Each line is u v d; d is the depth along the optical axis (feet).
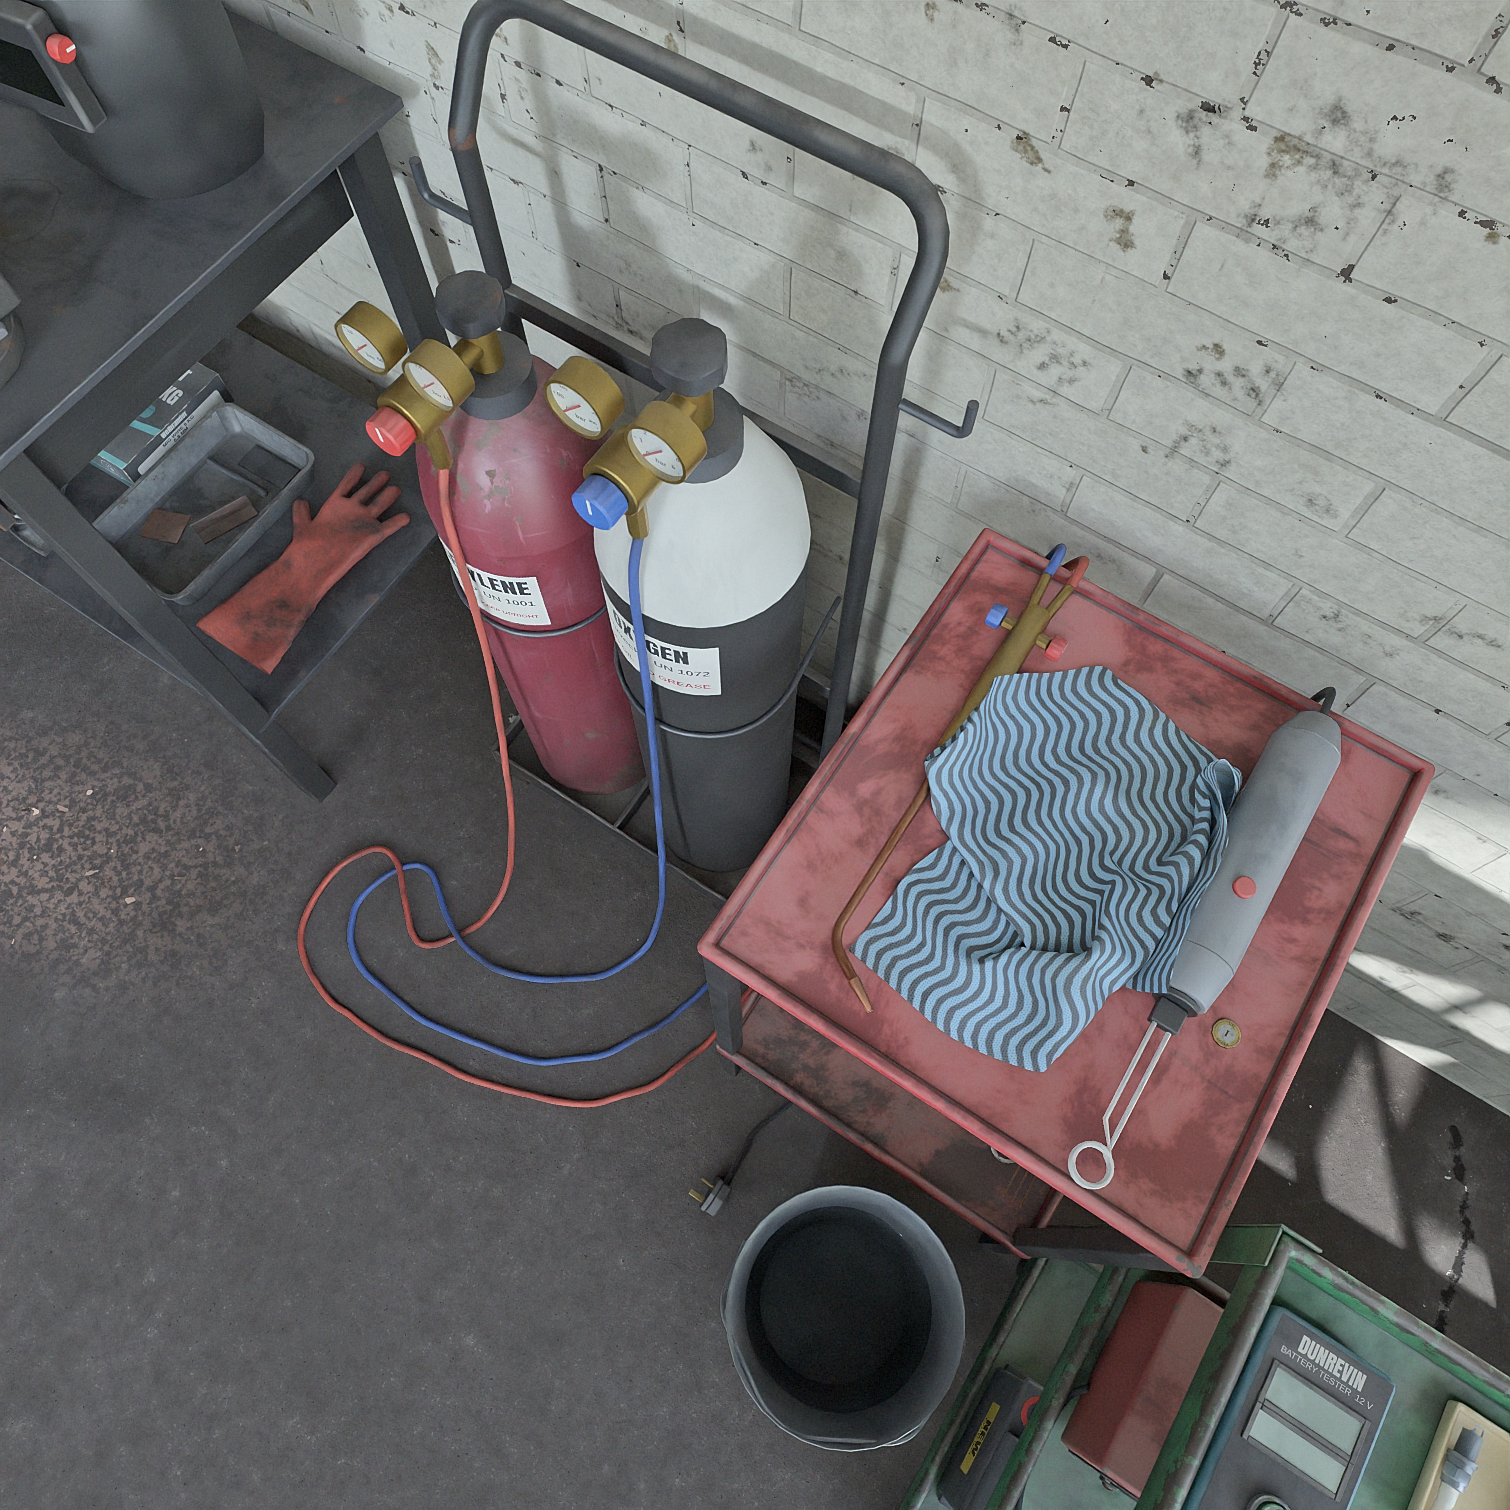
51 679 6.289
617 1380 4.989
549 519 3.667
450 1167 5.324
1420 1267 5.173
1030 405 3.466
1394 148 2.301
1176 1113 2.972
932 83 2.780
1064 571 3.556
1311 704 3.382
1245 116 2.418
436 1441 4.898
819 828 3.270
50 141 3.765
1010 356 3.352
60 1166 5.320
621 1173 5.316
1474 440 2.716
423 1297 5.113
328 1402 4.953
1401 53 2.161
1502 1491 2.561
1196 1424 2.512
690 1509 4.806
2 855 5.900
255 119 3.560
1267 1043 3.042
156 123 3.346
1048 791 3.287
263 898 5.816
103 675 6.300
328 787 5.988
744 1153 5.293
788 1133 5.386
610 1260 5.173
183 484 5.703
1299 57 2.267
